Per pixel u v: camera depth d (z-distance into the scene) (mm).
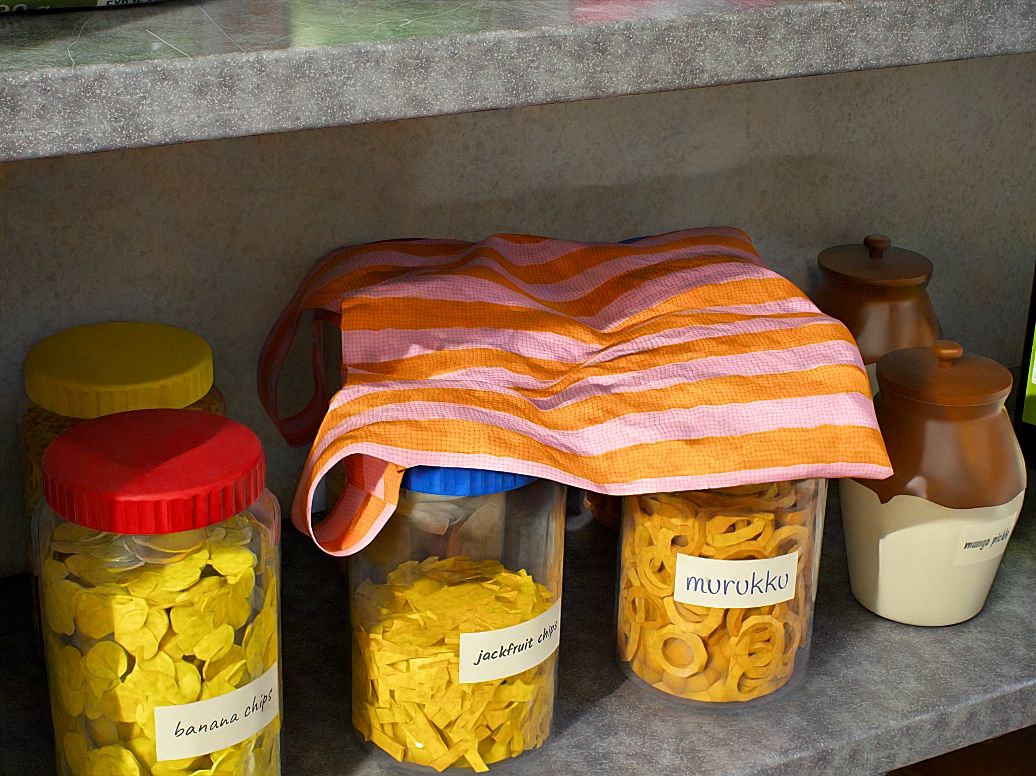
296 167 1225
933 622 1187
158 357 1069
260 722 930
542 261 1183
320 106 777
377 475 966
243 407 1268
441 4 859
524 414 988
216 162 1197
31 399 1059
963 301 1567
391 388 992
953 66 1472
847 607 1214
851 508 1180
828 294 1358
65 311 1182
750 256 1172
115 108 735
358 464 980
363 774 1025
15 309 1165
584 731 1071
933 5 919
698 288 1117
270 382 1167
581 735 1067
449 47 797
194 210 1201
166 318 1217
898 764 1102
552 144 1316
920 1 914
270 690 933
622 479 969
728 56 869
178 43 767
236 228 1220
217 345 1242
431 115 805
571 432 991
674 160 1372
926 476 1140
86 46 757
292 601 1201
